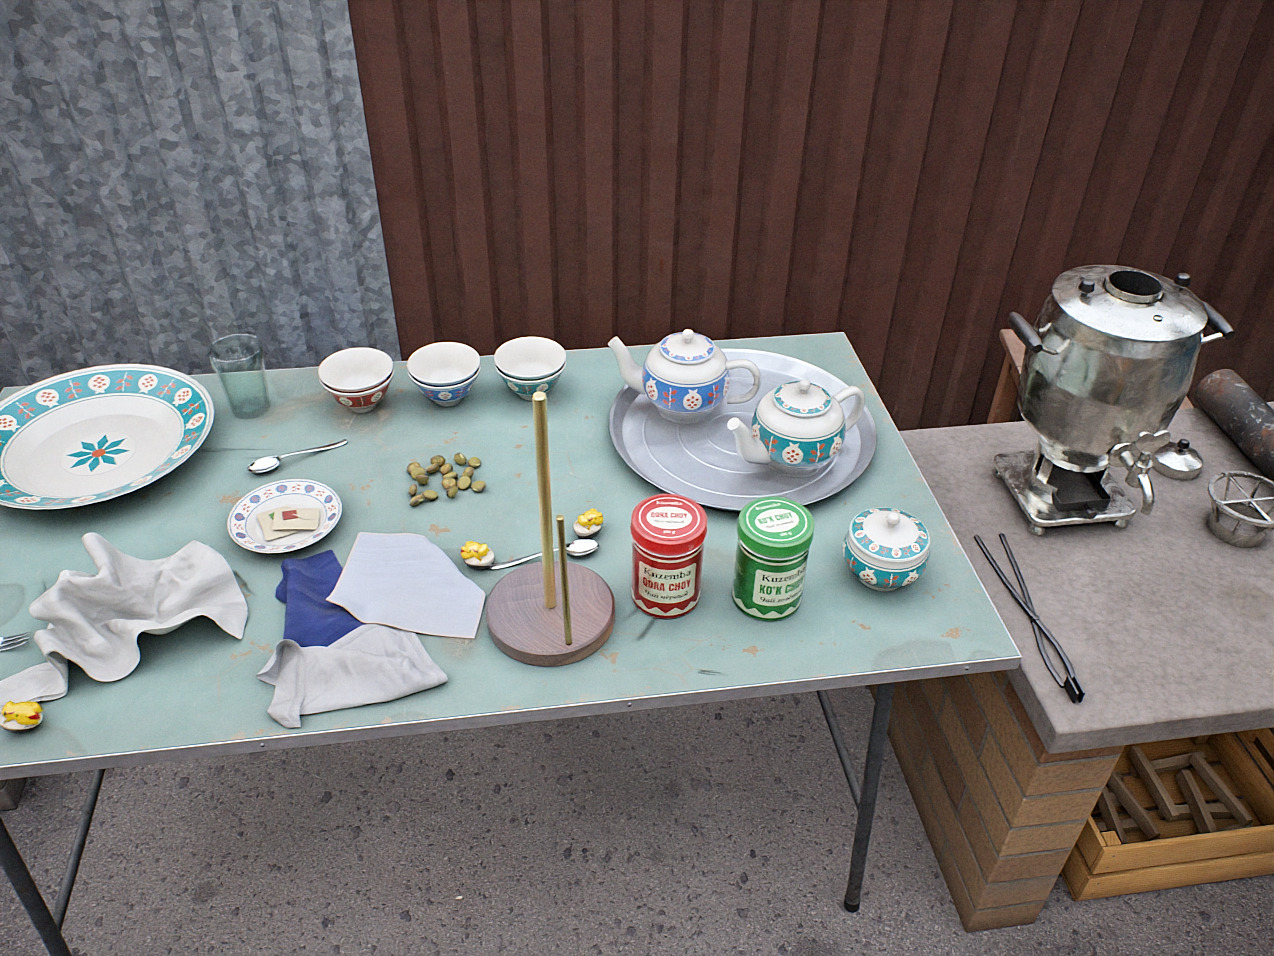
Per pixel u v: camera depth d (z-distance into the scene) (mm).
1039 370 1483
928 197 2202
